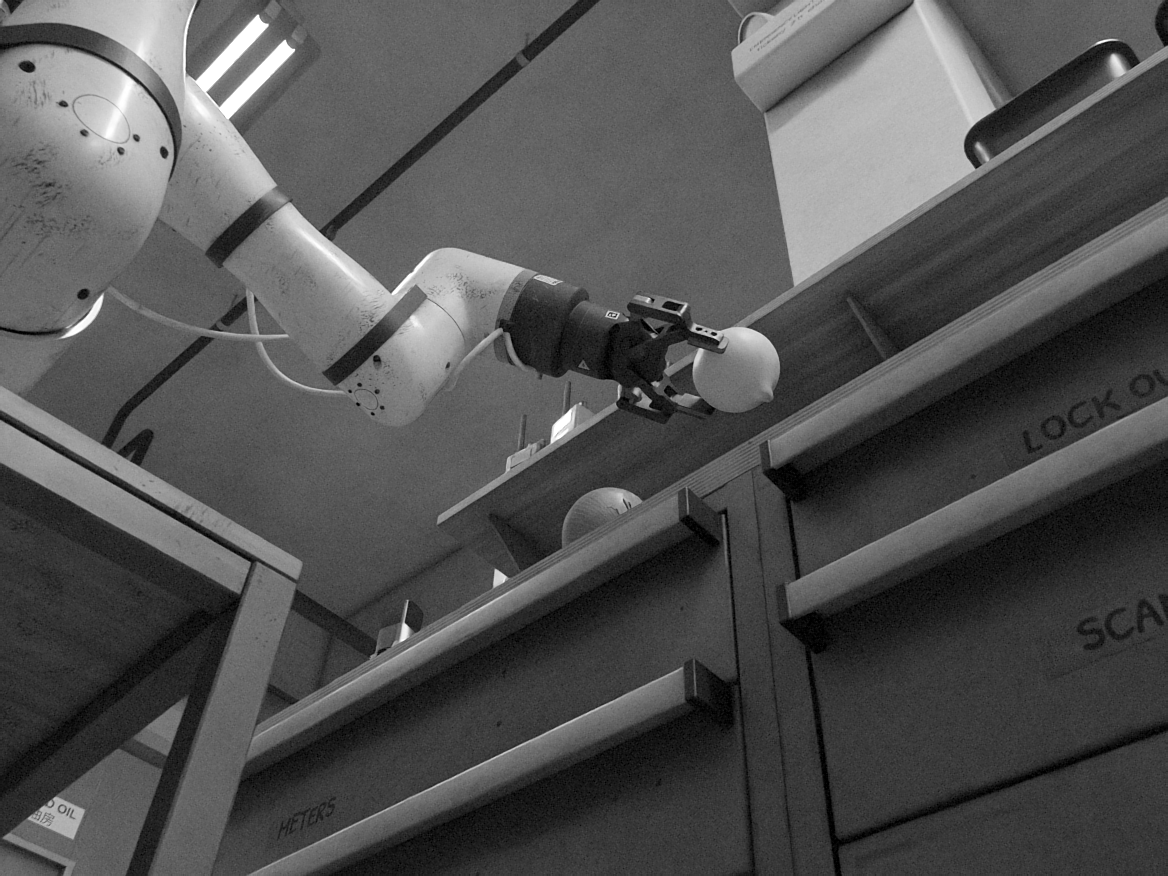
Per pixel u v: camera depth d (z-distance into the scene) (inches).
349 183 121.00
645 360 45.74
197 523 23.00
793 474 27.45
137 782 132.00
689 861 23.16
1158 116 40.94
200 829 19.53
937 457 25.02
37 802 28.85
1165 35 42.42
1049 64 108.78
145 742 135.12
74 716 27.94
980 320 26.67
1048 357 24.47
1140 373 22.47
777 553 26.81
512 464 59.84
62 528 21.66
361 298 42.94
